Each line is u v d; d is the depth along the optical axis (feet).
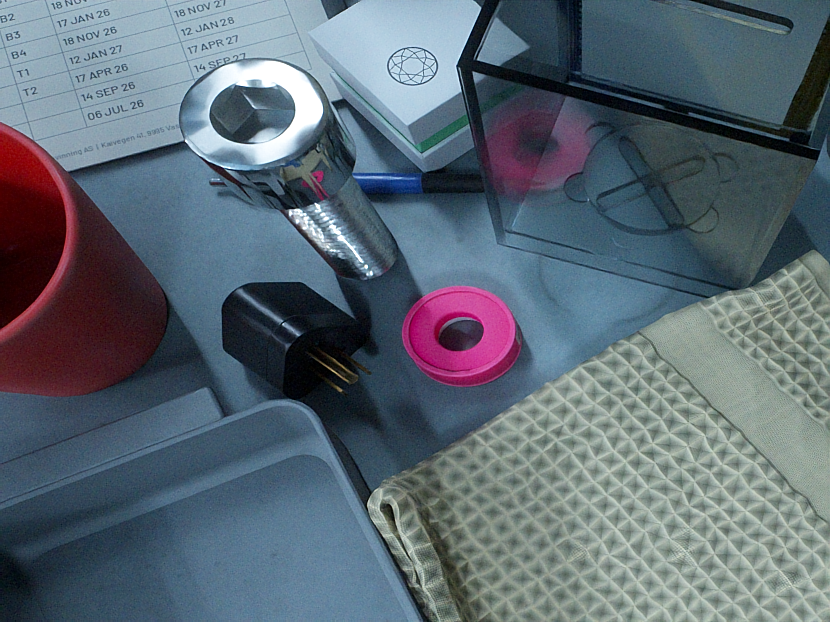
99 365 1.220
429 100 1.249
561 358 1.341
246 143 0.979
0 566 1.241
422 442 1.312
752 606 1.228
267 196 1.032
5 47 1.429
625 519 1.254
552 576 1.237
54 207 1.240
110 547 1.264
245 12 1.446
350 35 1.260
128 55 1.428
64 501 1.190
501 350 1.287
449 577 1.206
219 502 1.278
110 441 1.159
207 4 1.449
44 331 1.054
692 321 1.277
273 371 1.239
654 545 1.247
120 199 1.391
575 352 1.343
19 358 1.069
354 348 1.327
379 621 1.245
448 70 1.259
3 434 1.310
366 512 1.144
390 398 1.326
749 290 1.263
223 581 1.255
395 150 1.412
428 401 1.326
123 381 1.329
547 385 1.288
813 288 1.288
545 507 1.257
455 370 1.280
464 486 1.257
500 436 1.263
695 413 1.287
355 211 1.182
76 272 1.048
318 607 1.248
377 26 1.264
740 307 1.267
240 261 1.370
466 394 1.328
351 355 1.336
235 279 1.364
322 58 1.308
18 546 1.250
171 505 1.277
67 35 1.435
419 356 1.284
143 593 1.250
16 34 1.435
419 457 1.308
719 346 1.298
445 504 1.256
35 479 1.148
